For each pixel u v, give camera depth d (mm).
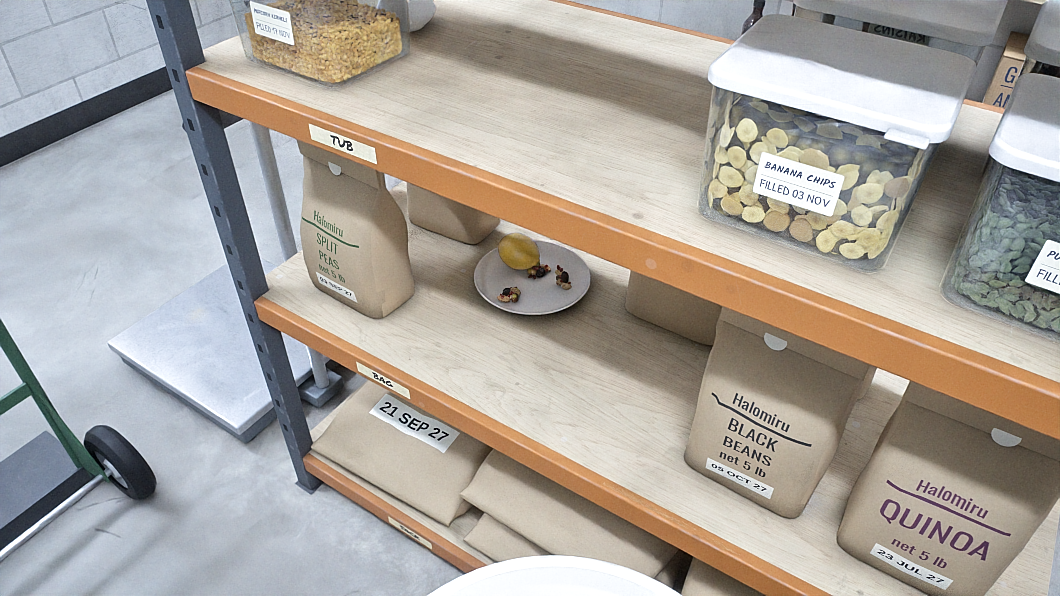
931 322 652
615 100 963
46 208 2497
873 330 649
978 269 632
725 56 681
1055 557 1554
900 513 847
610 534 1218
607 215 769
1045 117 602
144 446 1758
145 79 3052
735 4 2436
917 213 778
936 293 682
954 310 664
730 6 2448
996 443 783
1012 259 622
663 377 1175
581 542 1219
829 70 662
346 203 1165
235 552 1556
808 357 875
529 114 932
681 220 764
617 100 963
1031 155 556
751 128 687
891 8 782
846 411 878
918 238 745
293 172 2672
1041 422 607
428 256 1400
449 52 1072
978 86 2168
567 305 1268
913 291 683
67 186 2599
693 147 875
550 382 1166
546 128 906
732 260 715
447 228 1425
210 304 2000
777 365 895
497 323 1265
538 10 1198
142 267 2262
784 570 930
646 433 1092
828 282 692
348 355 1214
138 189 2586
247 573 1521
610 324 1265
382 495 1525
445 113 932
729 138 704
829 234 704
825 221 687
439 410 1148
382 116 926
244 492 1667
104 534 1581
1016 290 630
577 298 1288
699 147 875
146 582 1501
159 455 1739
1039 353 624
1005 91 1937
